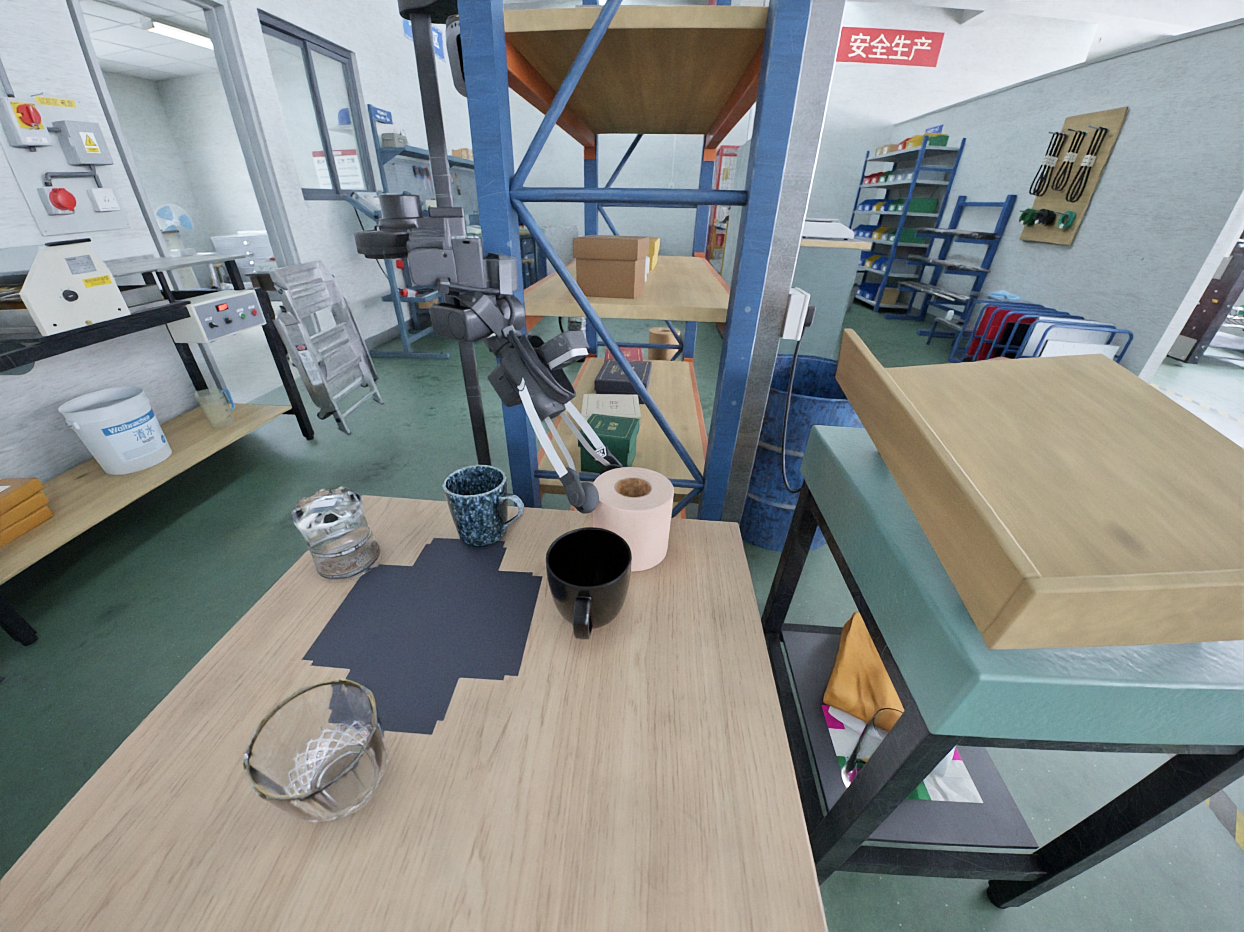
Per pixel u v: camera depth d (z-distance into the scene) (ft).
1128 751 1.415
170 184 17.205
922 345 13.350
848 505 2.064
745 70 2.112
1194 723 1.224
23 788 2.720
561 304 2.274
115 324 4.313
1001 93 12.629
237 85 7.376
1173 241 7.954
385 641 1.572
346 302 7.651
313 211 9.413
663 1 17.666
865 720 2.665
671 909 0.962
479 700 1.392
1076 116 9.973
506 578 1.855
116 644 3.792
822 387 5.318
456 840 1.068
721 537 2.108
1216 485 1.412
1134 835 1.733
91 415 4.676
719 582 1.855
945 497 1.387
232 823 1.068
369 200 9.804
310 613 1.670
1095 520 1.403
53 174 4.806
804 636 3.323
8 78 4.279
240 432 6.147
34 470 5.066
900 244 16.261
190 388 7.082
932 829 2.232
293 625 1.619
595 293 2.404
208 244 19.229
